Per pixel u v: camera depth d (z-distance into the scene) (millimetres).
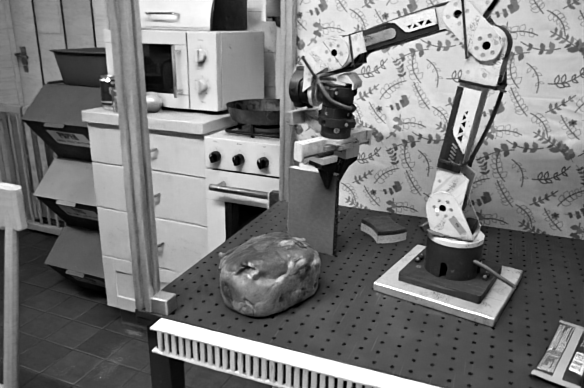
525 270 994
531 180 1145
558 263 1026
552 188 1134
